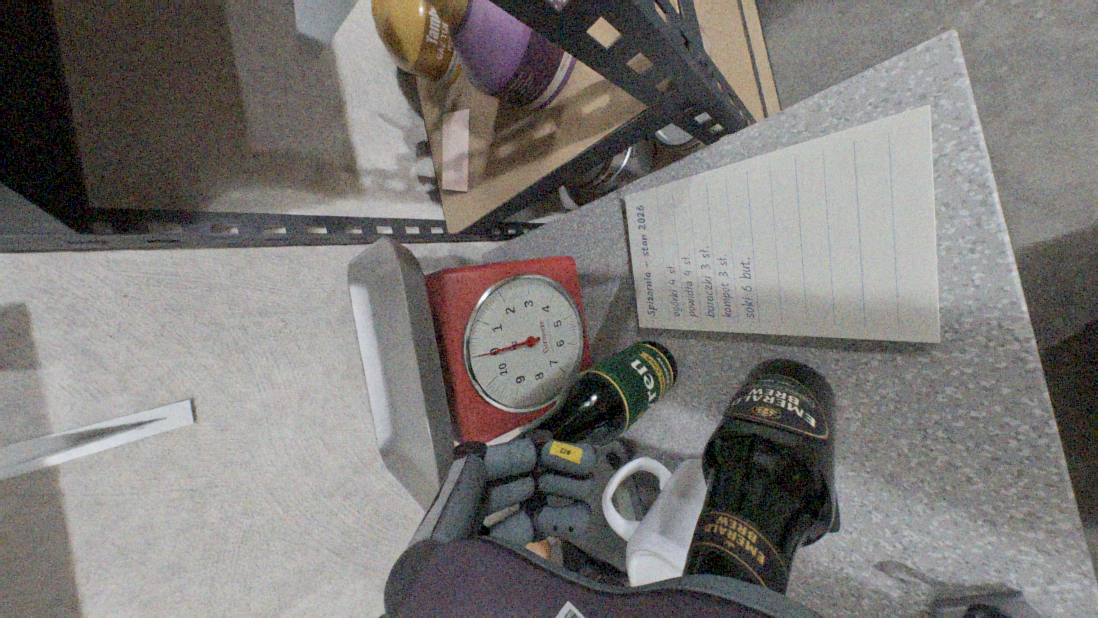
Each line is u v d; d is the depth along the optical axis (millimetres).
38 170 238
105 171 279
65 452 240
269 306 341
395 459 351
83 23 284
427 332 243
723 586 51
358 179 429
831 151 208
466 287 302
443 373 311
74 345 253
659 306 312
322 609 330
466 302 301
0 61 235
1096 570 626
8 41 239
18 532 224
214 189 326
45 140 243
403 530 395
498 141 360
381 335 362
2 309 234
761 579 103
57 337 248
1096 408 602
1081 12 559
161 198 299
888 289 198
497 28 226
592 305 382
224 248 324
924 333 190
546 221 694
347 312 393
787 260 233
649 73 184
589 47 154
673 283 298
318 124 405
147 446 270
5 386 230
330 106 419
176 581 268
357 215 420
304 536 330
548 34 141
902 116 184
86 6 287
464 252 529
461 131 400
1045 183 607
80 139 272
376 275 344
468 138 396
